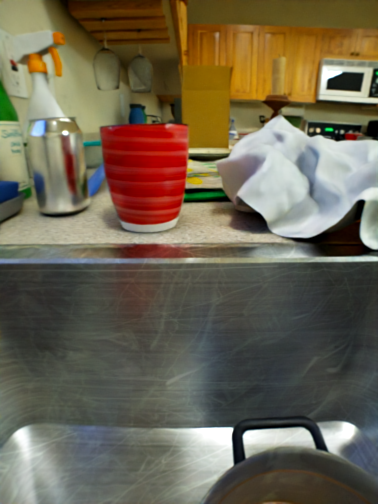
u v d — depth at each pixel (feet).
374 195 0.662
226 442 0.863
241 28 8.739
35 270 0.692
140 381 0.840
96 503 0.705
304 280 0.707
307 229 0.848
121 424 0.897
